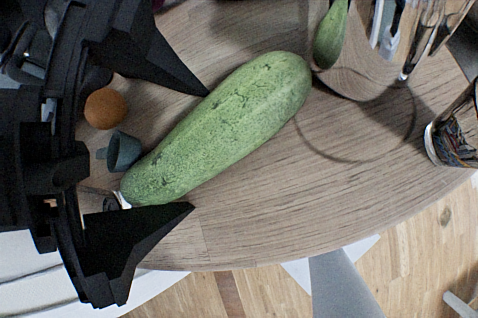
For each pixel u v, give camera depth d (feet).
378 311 0.527
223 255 0.389
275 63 0.268
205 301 3.291
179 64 0.260
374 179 0.290
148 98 0.577
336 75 0.266
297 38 0.400
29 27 0.326
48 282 0.634
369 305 0.597
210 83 0.480
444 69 0.210
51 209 0.176
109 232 0.268
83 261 0.182
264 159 0.390
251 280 3.030
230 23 0.497
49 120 0.792
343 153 0.326
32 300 0.430
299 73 0.266
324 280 1.121
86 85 0.643
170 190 0.346
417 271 1.686
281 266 2.878
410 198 0.246
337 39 0.194
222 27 0.506
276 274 2.878
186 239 0.433
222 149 0.299
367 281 2.150
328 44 0.218
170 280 1.817
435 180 0.219
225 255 0.387
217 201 0.417
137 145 0.495
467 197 1.356
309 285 2.561
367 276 2.178
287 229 0.346
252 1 0.482
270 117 0.280
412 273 1.734
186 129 0.308
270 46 0.427
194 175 0.322
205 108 0.299
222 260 0.388
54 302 0.583
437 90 0.227
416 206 0.235
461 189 1.487
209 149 0.298
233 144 0.295
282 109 0.280
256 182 0.389
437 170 0.219
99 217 0.300
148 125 0.551
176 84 0.304
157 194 0.352
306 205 0.340
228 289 3.145
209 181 0.433
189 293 3.473
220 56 0.485
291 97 0.274
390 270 1.995
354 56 0.197
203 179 0.343
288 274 2.794
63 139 0.167
